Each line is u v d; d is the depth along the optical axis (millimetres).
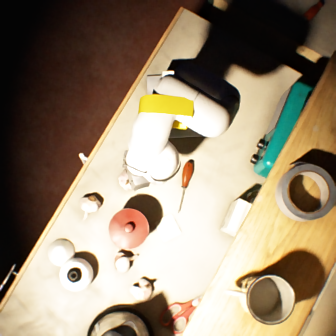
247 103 1614
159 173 1246
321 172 1092
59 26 2559
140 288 1465
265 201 1121
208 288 1087
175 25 1639
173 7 2608
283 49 1782
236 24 1797
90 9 2581
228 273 1093
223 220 1550
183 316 1494
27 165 2445
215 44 1637
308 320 1088
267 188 1126
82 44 2551
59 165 2454
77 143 2475
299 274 1101
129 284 1510
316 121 1155
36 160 2451
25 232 2398
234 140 1593
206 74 1318
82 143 2476
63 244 1479
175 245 1535
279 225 1115
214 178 1572
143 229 1423
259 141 1527
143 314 1495
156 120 1112
